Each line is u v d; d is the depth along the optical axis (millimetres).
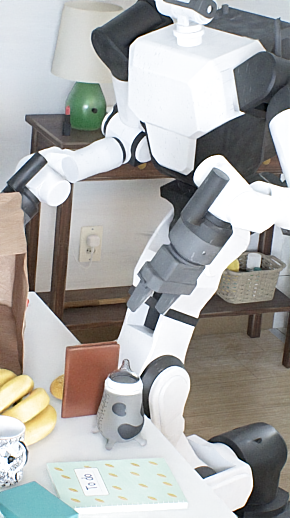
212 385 4352
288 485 3786
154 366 2870
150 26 2895
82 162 3017
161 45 2737
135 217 4469
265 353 4631
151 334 2901
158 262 2298
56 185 2932
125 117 3059
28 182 2954
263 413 4196
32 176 2935
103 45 2885
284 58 2804
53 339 2740
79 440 2347
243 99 2609
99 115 4037
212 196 2217
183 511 2157
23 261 2572
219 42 2726
